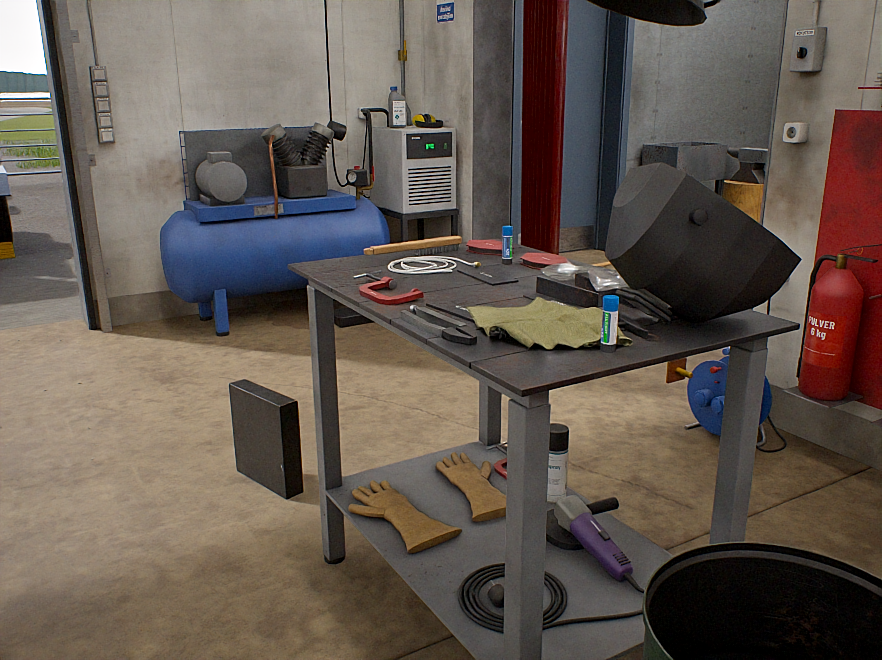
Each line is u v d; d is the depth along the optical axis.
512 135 5.359
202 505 2.502
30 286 5.233
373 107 4.808
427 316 1.500
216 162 4.035
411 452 2.851
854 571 1.146
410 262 1.995
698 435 2.972
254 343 4.057
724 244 1.350
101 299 4.201
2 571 2.169
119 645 1.880
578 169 5.987
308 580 2.121
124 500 2.535
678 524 2.377
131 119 4.139
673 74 5.967
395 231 5.103
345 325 4.306
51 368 3.718
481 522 1.959
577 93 5.802
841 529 2.345
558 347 1.350
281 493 2.543
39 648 1.872
